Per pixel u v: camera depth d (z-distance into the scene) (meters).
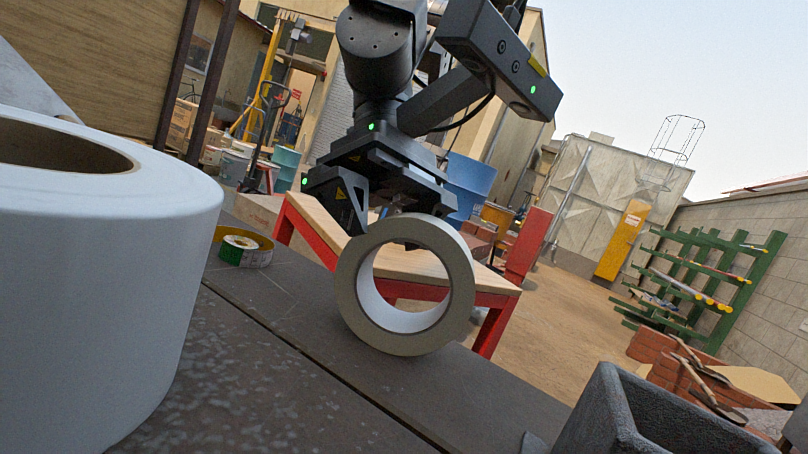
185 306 0.166
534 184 12.474
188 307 0.171
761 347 3.314
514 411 0.291
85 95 1.954
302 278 0.384
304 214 0.716
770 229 4.078
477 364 0.345
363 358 0.283
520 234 4.578
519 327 3.270
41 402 0.118
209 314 0.264
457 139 7.555
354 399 0.236
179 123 4.516
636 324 4.980
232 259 0.352
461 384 0.300
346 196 0.273
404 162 0.307
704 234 3.915
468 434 0.244
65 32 1.789
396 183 0.306
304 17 6.586
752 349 3.422
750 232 4.481
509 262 4.642
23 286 0.103
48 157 0.179
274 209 1.552
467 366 0.334
